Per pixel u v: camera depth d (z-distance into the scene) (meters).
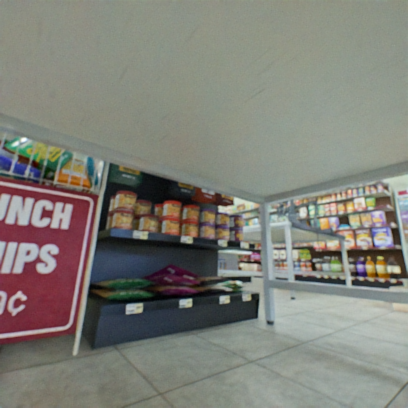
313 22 0.358
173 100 0.540
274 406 0.474
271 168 0.905
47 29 0.381
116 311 0.787
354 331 1.044
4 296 0.633
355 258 3.811
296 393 0.525
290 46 0.398
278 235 2.966
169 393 0.510
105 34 0.386
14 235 0.674
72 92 0.524
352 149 0.740
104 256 1.134
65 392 0.502
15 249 0.669
